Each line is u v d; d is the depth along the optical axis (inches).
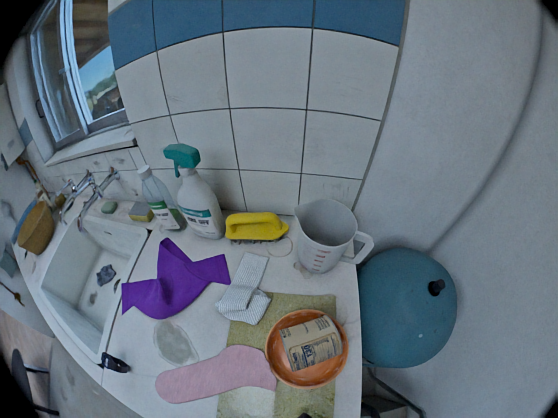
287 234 19.33
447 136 11.92
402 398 15.99
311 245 12.84
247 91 11.33
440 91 9.35
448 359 14.13
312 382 9.60
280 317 13.56
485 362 8.01
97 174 17.58
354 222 13.96
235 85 10.97
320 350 9.25
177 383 8.61
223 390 8.95
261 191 18.57
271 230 17.86
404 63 8.68
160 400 7.07
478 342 10.57
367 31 7.47
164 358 9.87
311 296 14.87
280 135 13.94
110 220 18.56
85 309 16.06
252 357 11.11
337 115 12.32
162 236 18.09
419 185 16.41
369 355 14.67
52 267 11.59
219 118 12.94
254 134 13.98
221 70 10.09
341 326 12.17
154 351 10.03
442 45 6.65
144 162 16.22
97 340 10.66
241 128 13.60
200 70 9.93
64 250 15.00
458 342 13.82
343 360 10.43
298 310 13.05
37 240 10.12
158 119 12.65
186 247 17.49
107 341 8.85
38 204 13.09
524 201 8.41
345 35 7.94
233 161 16.04
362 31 7.54
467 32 4.86
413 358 11.97
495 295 10.69
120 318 11.04
